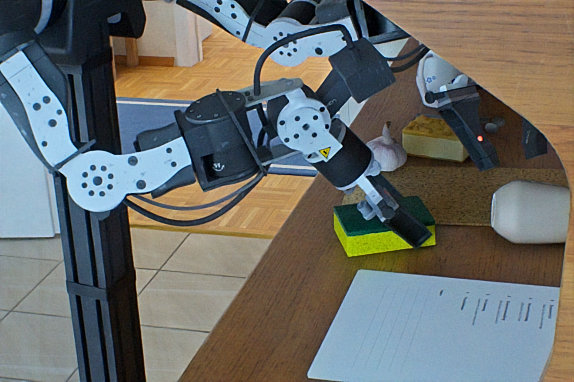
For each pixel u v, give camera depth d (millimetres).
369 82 1153
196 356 1063
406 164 1485
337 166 1193
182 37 5029
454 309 1116
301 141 1162
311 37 1324
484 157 1236
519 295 1136
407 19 829
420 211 1265
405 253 1243
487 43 819
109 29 1356
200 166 1153
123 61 5152
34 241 3431
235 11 1353
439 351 1044
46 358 2794
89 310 1408
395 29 1279
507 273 1188
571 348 894
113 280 1401
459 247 1251
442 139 1479
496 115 1645
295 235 1299
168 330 2896
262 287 1184
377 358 1038
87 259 1377
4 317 3004
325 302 1148
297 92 1153
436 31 826
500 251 1237
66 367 2750
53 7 1193
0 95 1121
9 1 1122
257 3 1379
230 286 3102
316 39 1323
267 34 1346
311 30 1136
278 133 1160
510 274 1186
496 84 829
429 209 1341
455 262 1217
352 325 1095
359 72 1146
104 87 1320
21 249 3383
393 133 1595
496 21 811
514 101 830
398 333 1078
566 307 881
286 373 1028
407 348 1052
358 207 1194
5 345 2862
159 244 3371
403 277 1183
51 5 1183
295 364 1041
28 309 3033
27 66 1120
